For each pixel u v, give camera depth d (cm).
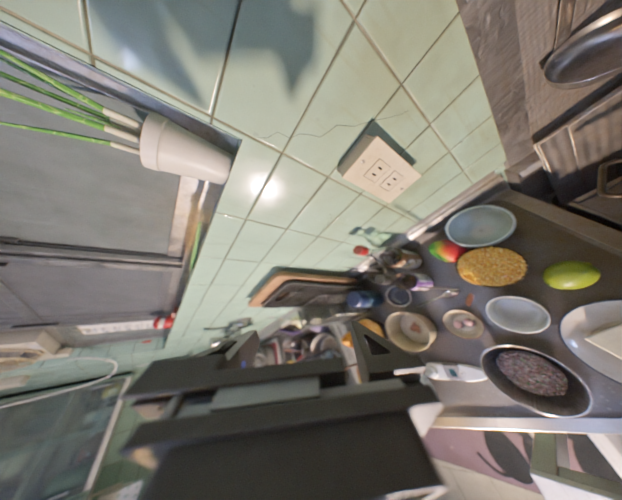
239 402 6.6
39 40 12.8
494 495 82.9
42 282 41.4
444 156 31.3
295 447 5.4
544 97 26.5
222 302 59.4
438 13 16.7
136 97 23.1
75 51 13.5
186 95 17.0
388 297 58.7
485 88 23.1
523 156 36.0
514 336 37.1
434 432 104.4
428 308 50.6
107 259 41.9
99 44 13.5
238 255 40.1
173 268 48.6
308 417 5.9
